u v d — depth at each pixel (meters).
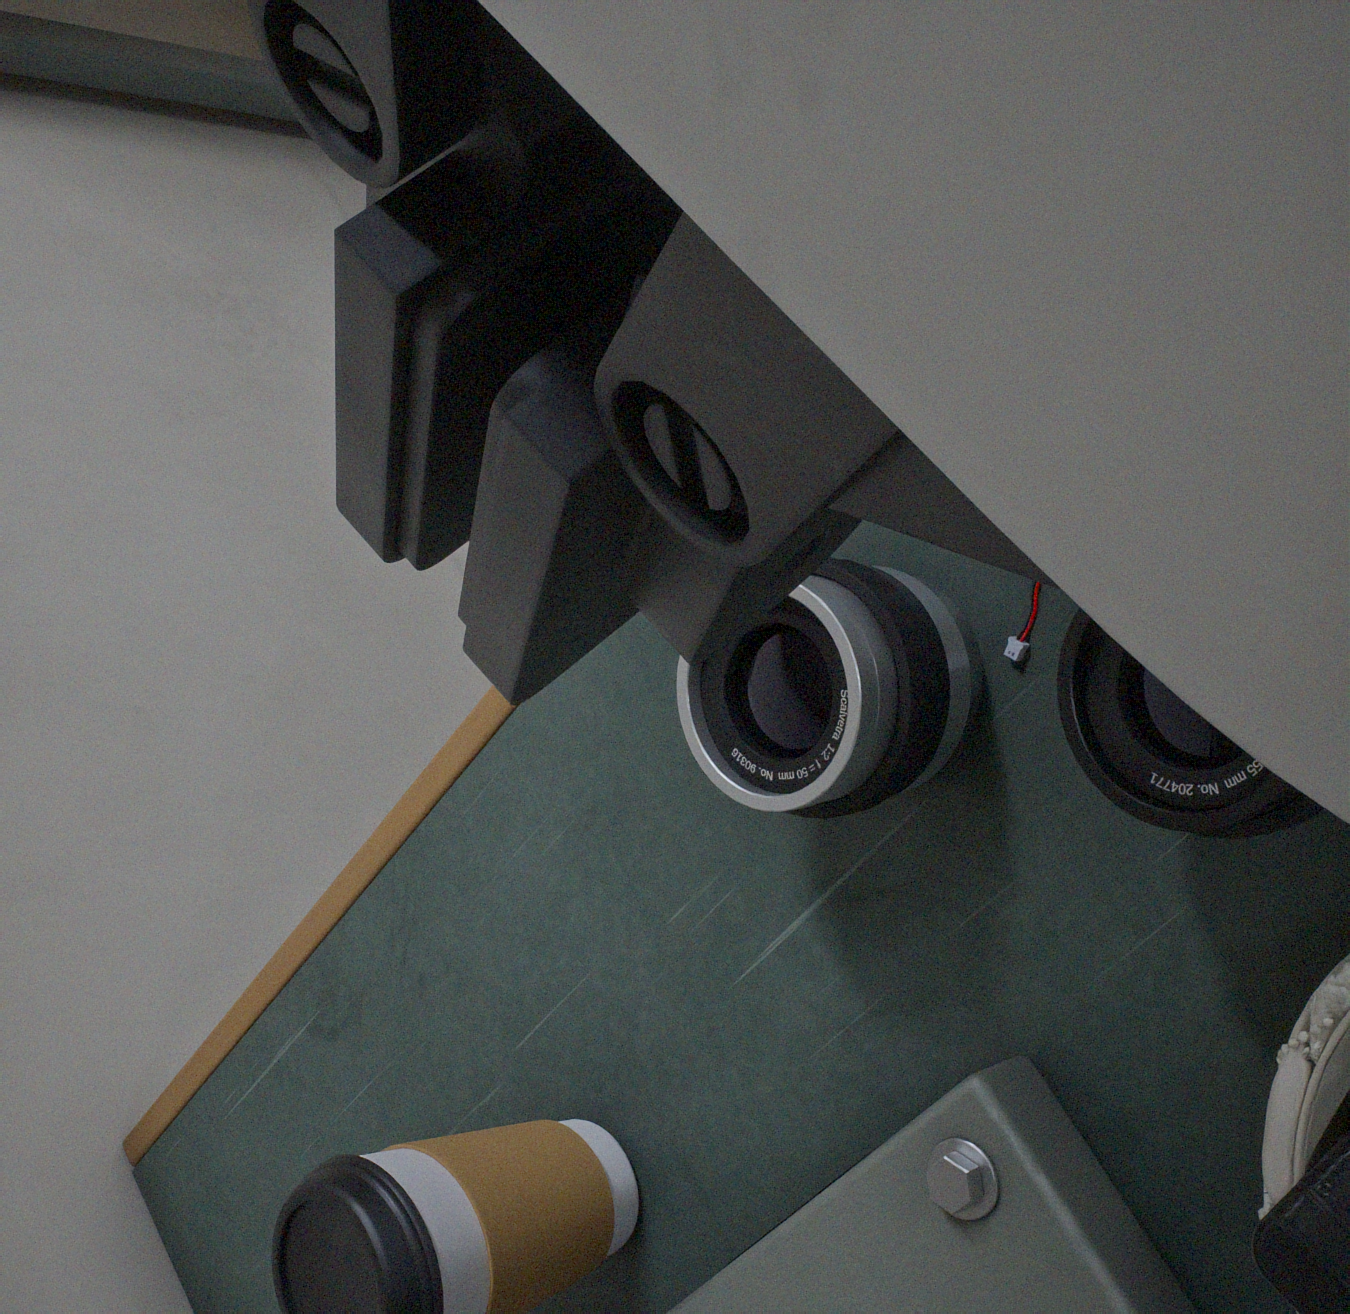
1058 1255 0.462
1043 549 0.057
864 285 0.054
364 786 1.035
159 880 0.913
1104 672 0.421
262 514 1.138
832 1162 0.544
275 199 1.381
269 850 0.966
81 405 1.110
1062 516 0.054
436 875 0.655
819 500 0.081
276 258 1.331
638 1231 0.597
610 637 0.594
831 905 0.540
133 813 0.932
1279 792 0.389
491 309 0.102
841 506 0.092
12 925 0.849
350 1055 0.692
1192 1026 0.466
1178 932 0.467
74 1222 0.772
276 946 0.927
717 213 0.058
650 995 0.589
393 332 0.101
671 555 0.113
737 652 0.495
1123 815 0.476
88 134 1.300
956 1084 0.514
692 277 0.077
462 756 0.643
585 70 0.059
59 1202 0.774
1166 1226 0.473
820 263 0.055
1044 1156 0.470
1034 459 0.053
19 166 1.230
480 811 0.638
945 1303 0.485
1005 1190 0.471
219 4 1.530
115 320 1.181
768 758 0.487
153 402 1.149
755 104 0.051
